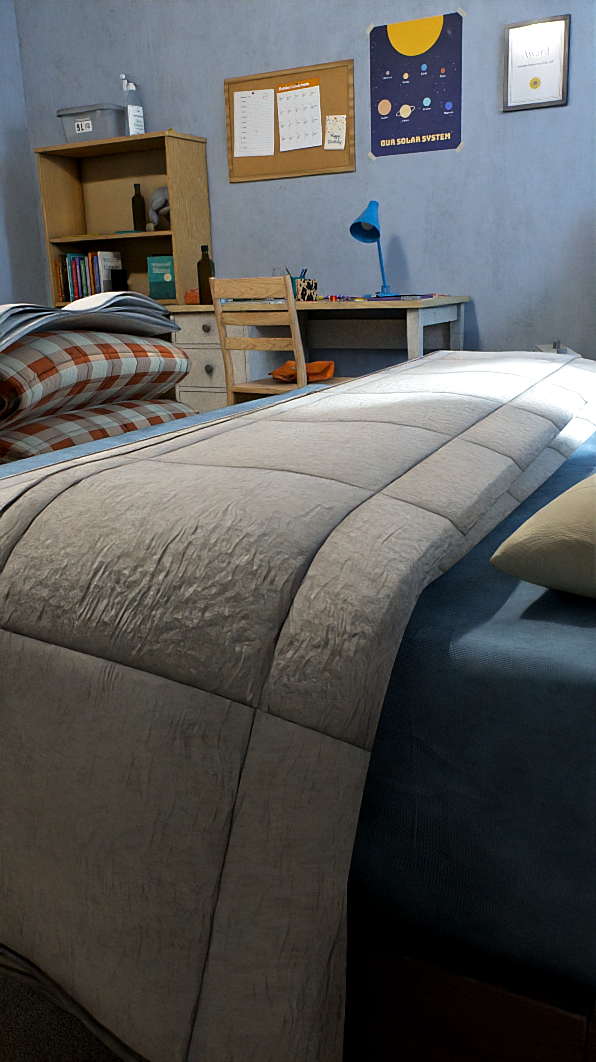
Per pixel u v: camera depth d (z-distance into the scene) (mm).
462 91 3670
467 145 3715
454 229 3829
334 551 680
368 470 848
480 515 822
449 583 798
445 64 3673
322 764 595
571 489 778
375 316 4101
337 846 588
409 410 1131
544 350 3433
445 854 665
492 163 3686
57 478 828
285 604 647
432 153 3791
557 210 3613
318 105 3961
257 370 3881
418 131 3794
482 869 655
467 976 670
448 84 3688
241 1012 584
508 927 664
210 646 640
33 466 1357
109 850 635
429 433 1014
